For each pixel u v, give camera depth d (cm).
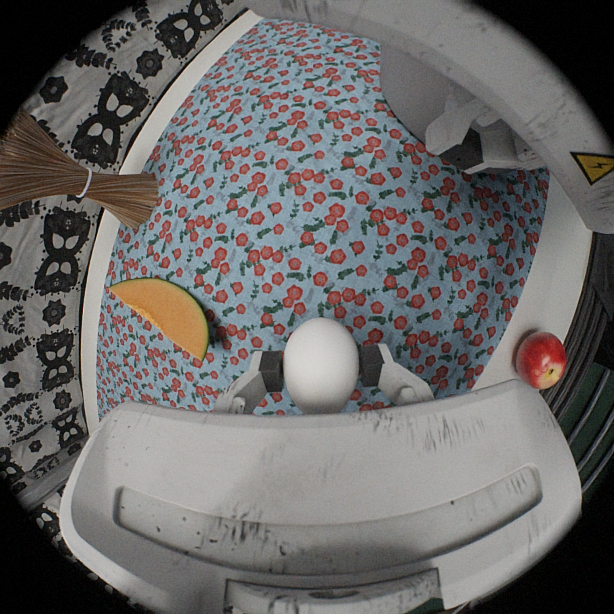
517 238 17.7
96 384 30.2
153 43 11.9
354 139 19.2
